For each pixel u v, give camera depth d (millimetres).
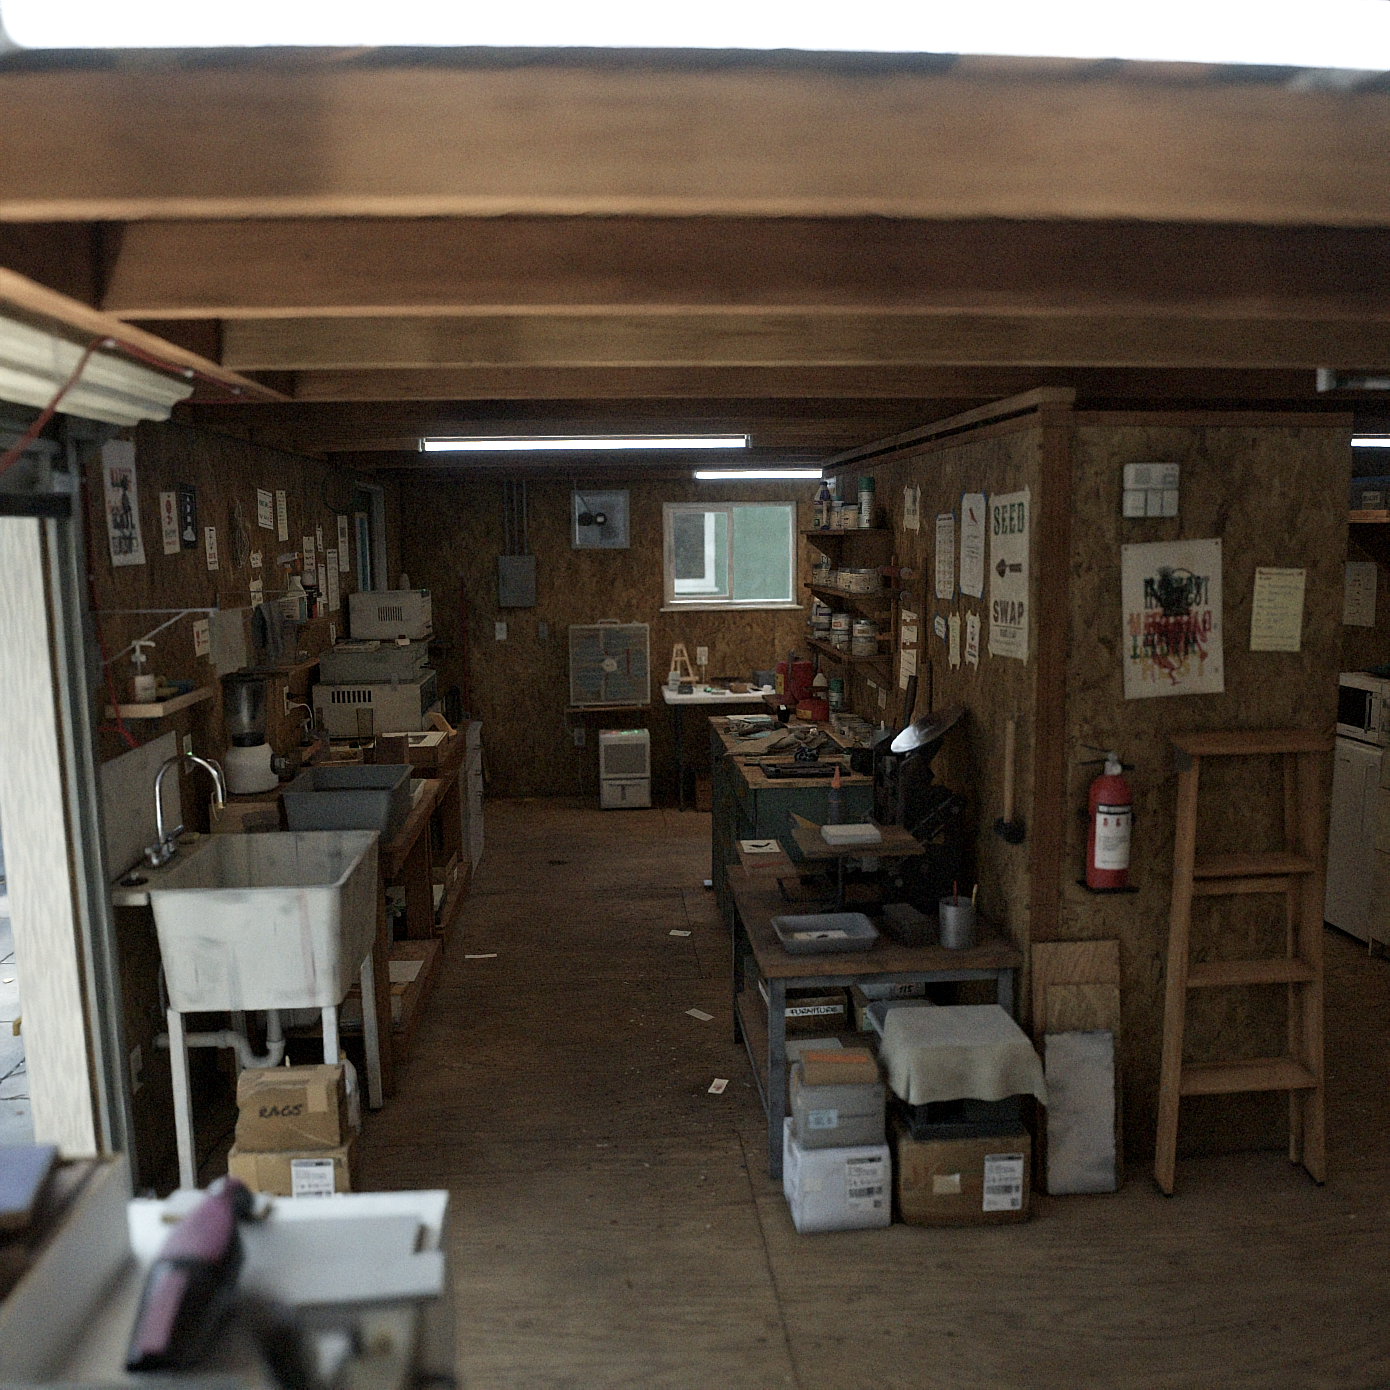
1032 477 3006
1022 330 2521
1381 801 4636
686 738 7978
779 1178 3197
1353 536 5316
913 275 1893
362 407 3619
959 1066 2871
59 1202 1519
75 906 2809
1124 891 3006
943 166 1283
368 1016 3542
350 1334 1053
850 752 4218
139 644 3023
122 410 2460
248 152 1230
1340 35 750
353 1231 1675
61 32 708
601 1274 2784
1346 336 2573
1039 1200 3063
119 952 3031
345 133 1235
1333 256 1937
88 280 1776
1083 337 2533
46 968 2803
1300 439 3003
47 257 1639
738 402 3698
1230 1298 2638
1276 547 3037
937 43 3948
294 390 3015
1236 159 1304
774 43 3479
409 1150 3366
